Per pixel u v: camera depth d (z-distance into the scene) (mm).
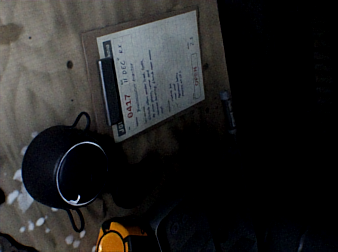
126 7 636
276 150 2847
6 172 532
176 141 756
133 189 675
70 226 613
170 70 714
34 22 533
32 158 518
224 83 837
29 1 525
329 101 2960
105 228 645
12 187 540
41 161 510
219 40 808
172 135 746
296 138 2678
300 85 2634
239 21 2357
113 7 618
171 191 749
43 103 556
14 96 526
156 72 691
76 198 575
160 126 721
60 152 508
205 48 781
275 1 2301
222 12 2238
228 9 2272
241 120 2497
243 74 2451
